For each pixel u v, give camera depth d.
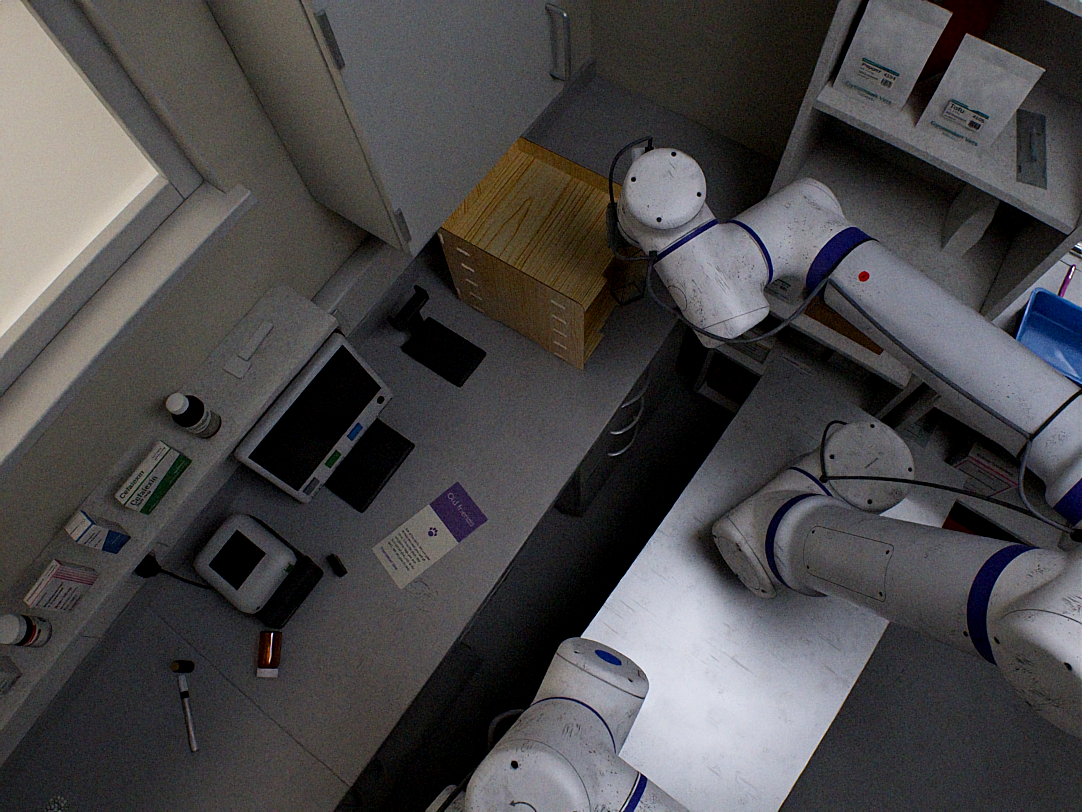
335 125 0.841
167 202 0.943
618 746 0.635
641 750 1.236
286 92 0.846
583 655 0.661
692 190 0.811
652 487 2.246
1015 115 1.047
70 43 0.709
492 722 0.624
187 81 0.811
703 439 2.297
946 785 1.862
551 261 1.263
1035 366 0.684
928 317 0.747
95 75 0.755
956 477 1.388
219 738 1.201
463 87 0.937
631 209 0.823
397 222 0.980
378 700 1.215
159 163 0.897
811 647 1.285
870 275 0.795
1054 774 1.845
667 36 1.499
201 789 1.168
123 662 1.258
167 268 0.922
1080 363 1.241
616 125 1.672
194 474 1.034
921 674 1.982
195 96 0.832
